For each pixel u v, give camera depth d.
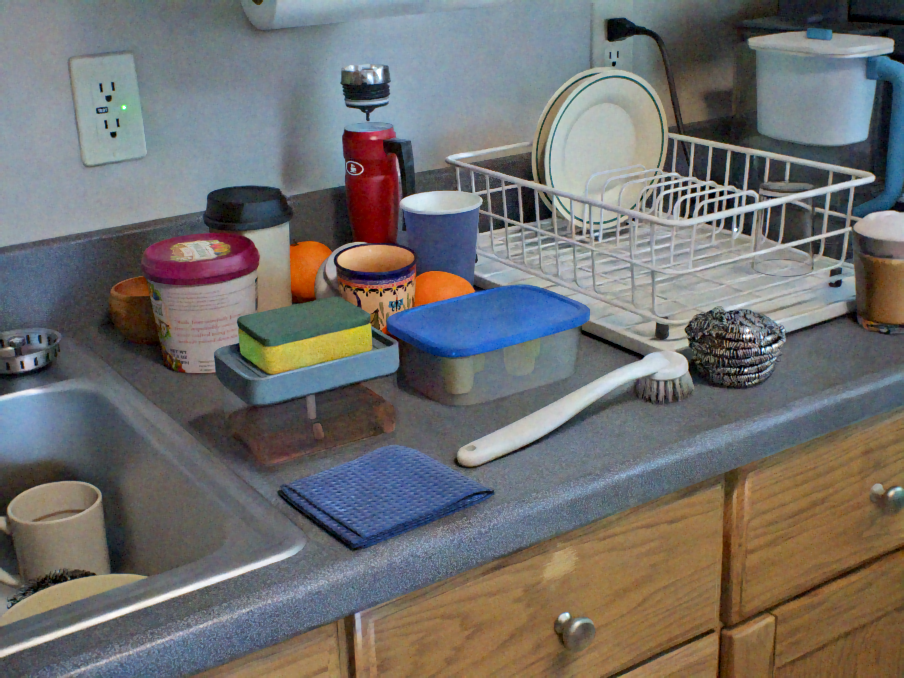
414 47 1.492
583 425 1.054
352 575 0.850
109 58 1.289
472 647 0.949
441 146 1.552
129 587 0.832
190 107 1.358
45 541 1.109
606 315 1.284
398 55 1.483
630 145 1.506
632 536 1.016
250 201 1.247
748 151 1.424
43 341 1.254
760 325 1.100
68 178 1.305
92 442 1.182
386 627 0.896
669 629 1.075
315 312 1.016
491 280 1.379
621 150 1.501
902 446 1.194
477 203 1.325
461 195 1.378
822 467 1.133
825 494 1.147
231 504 0.938
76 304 1.325
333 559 0.859
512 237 1.572
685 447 1.010
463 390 1.116
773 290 1.345
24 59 1.249
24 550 1.119
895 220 1.201
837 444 1.136
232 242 1.225
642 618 1.051
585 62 1.642
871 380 1.125
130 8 1.293
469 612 0.937
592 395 1.041
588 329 1.248
